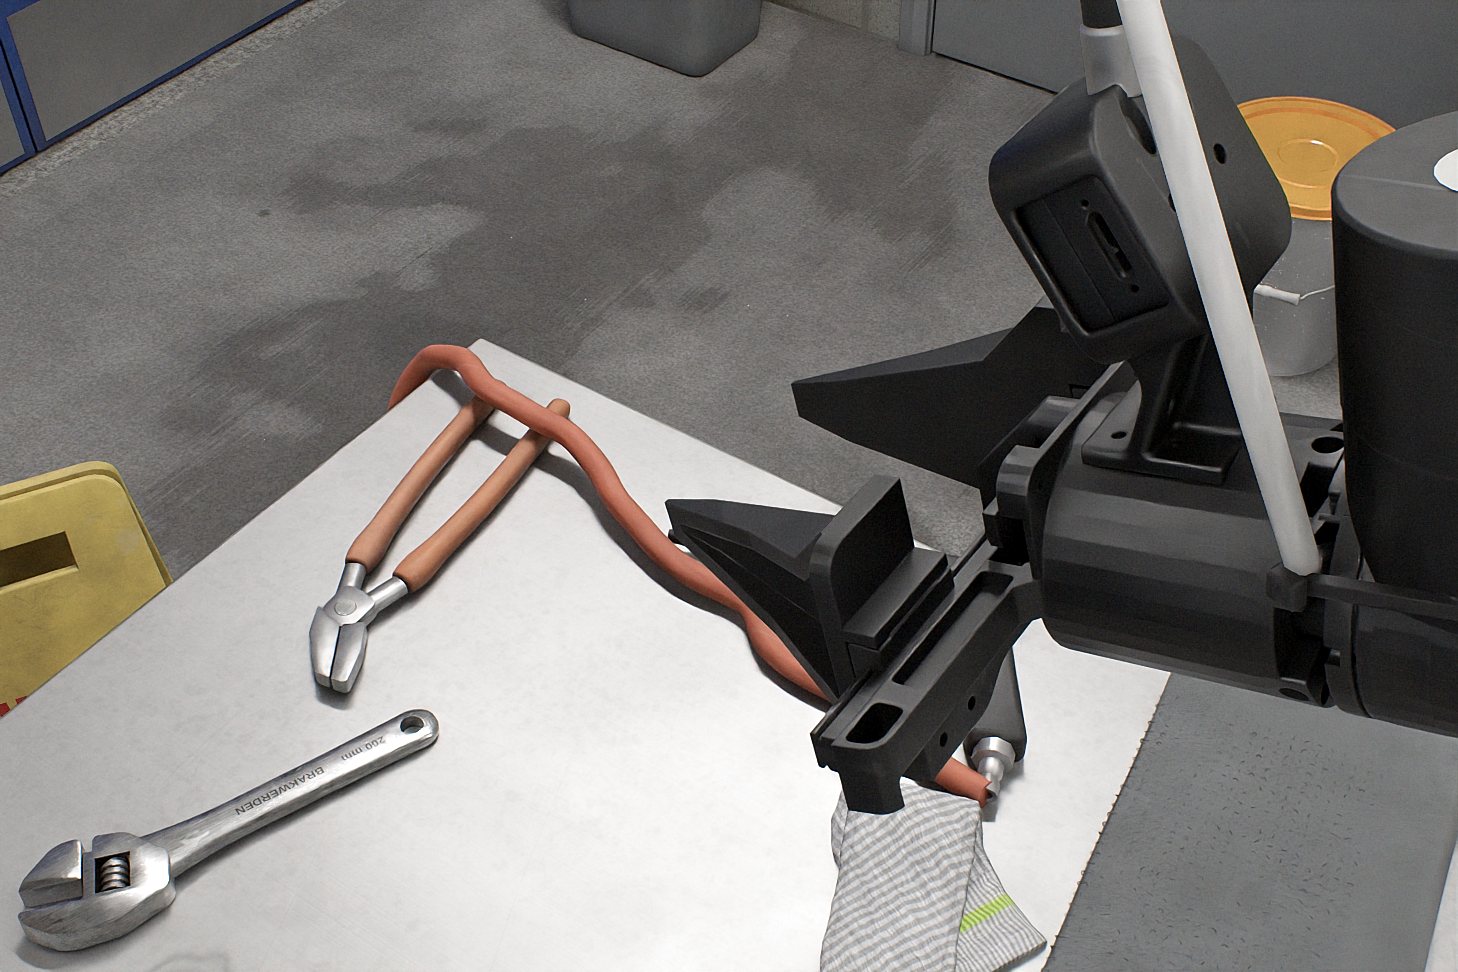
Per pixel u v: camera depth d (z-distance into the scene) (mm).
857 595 353
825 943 795
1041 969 787
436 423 1057
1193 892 811
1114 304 322
